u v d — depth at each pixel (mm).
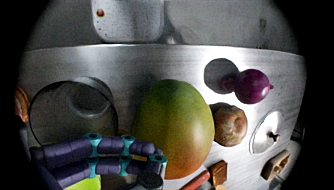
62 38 828
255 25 1292
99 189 183
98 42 913
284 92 381
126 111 236
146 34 773
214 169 349
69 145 79
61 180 73
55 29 795
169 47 225
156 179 77
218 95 291
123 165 108
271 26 1372
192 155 157
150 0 721
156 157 105
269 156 481
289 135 498
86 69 195
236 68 285
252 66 300
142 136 163
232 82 272
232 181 437
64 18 794
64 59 181
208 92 280
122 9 692
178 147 151
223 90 292
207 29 1140
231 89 270
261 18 1292
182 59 239
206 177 338
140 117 170
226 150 362
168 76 241
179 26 1058
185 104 156
